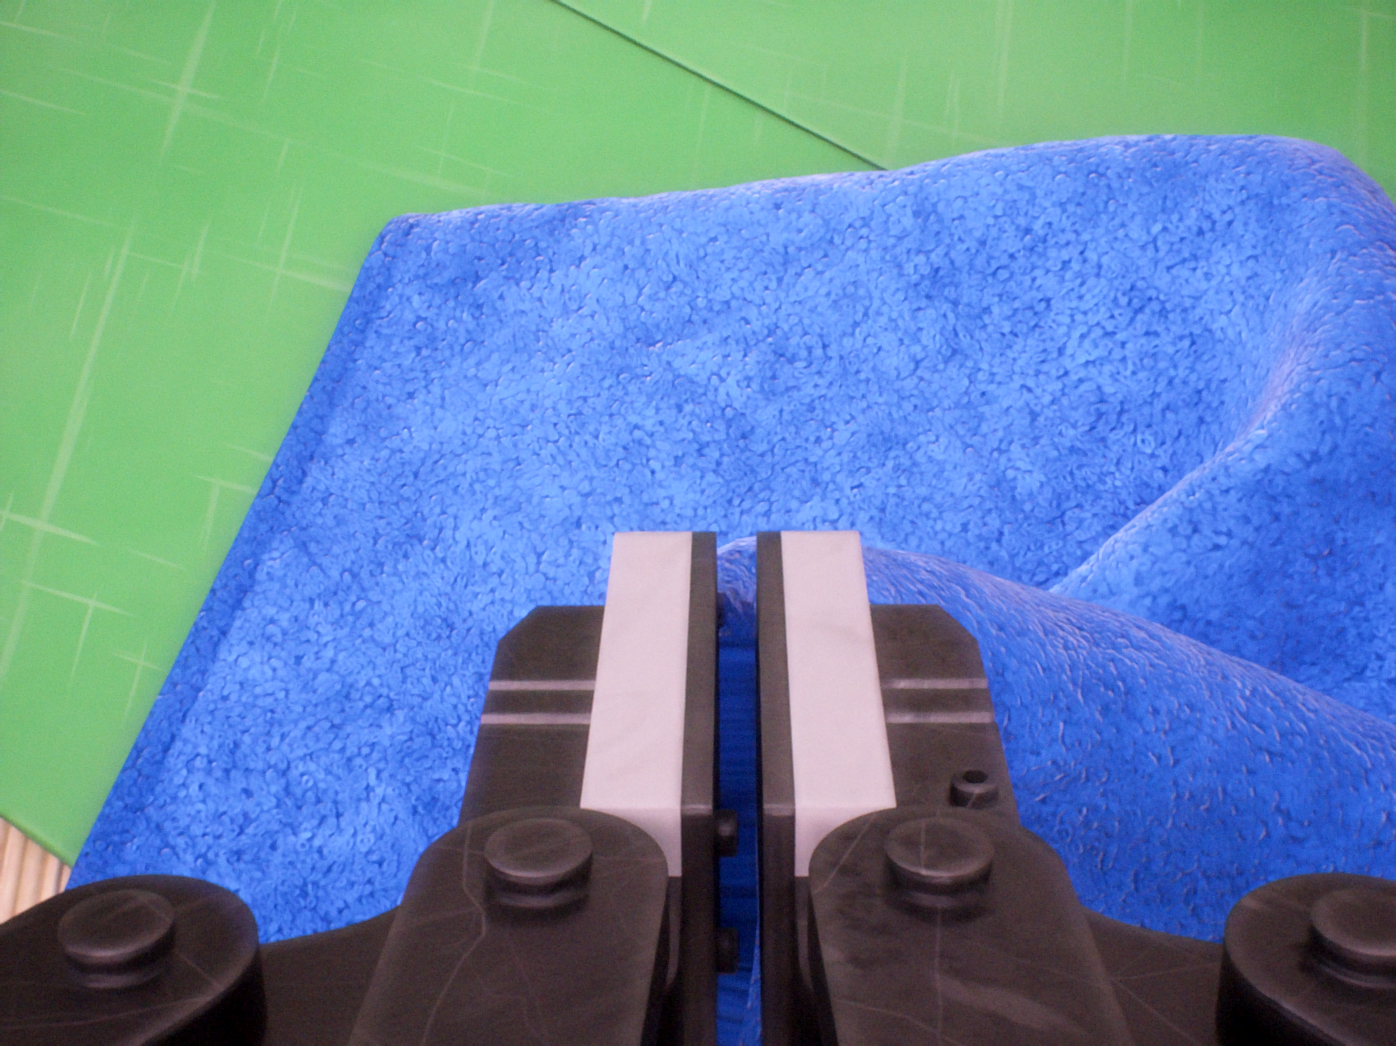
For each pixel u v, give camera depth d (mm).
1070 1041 85
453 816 237
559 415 254
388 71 289
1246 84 279
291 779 240
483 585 249
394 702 244
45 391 268
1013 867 97
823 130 280
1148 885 180
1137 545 222
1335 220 235
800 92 283
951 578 170
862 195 258
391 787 239
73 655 251
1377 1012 87
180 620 253
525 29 291
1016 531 238
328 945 101
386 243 269
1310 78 279
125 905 93
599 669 118
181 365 269
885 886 96
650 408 251
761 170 278
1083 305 248
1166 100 279
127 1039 86
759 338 252
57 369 270
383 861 235
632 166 280
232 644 248
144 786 241
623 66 287
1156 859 179
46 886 246
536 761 116
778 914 107
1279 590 222
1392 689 222
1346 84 279
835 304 253
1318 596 222
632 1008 88
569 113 284
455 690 244
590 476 250
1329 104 277
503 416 257
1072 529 238
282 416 265
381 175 281
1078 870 177
